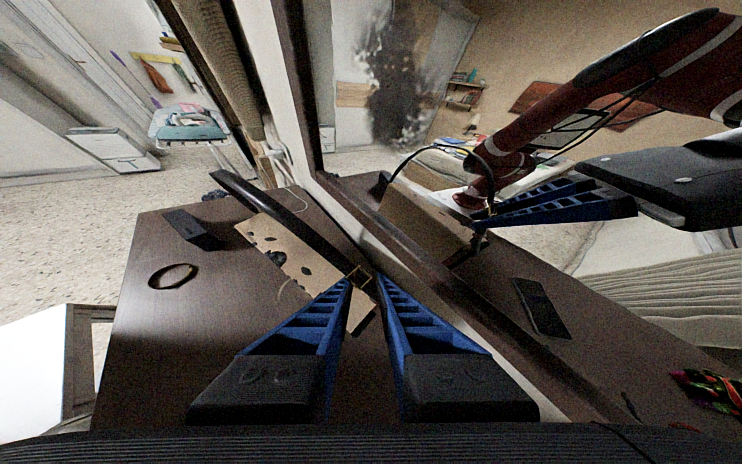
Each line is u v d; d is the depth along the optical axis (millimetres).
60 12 1992
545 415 196
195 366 236
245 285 328
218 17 335
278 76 320
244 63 455
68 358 335
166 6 334
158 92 2812
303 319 65
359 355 265
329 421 212
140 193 1608
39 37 1304
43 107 1423
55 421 276
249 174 2090
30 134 1358
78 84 1541
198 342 256
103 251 1128
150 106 2889
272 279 343
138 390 214
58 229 1218
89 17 2091
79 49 1942
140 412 202
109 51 2326
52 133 1381
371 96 146
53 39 1614
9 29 1238
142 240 380
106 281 989
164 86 2744
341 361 257
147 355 239
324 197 485
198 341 257
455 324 255
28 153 1425
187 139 801
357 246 465
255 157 872
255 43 329
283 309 303
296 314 67
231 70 393
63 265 1032
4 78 1266
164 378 224
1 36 1243
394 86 124
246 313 292
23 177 1488
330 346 51
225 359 245
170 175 1891
